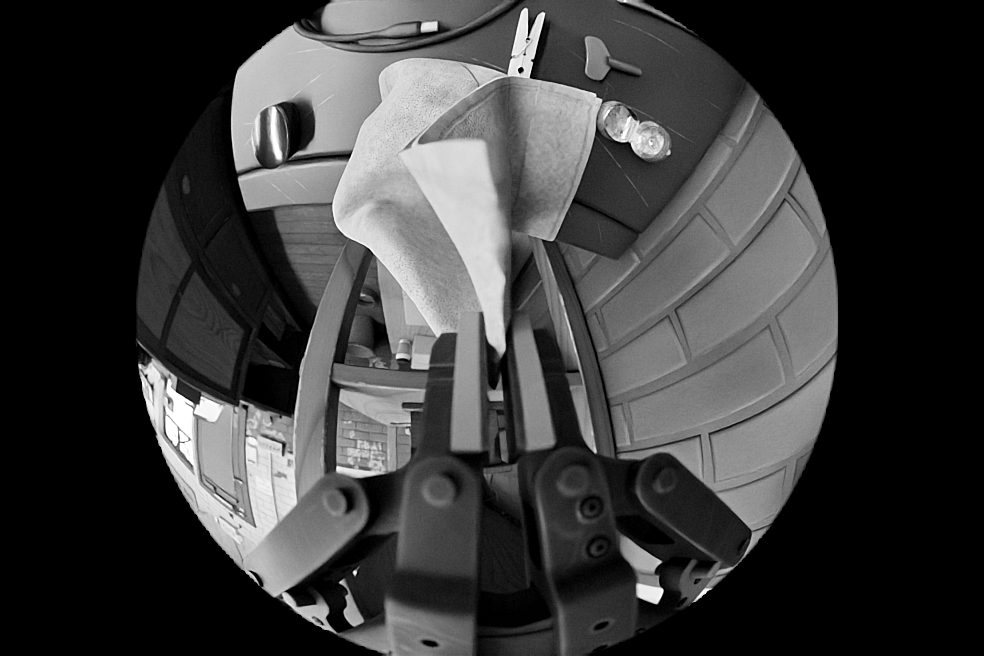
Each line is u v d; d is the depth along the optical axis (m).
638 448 0.207
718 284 0.135
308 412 0.157
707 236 0.142
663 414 0.186
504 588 0.149
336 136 0.102
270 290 0.972
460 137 0.071
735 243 0.109
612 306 0.295
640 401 0.225
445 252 0.122
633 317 0.255
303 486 0.113
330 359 0.194
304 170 0.116
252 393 1.056
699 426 0.135
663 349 0.204
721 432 0.105
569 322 0.330
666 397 0.188
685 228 0.170
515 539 0.340
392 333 0.873
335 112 0.084
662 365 0.202
